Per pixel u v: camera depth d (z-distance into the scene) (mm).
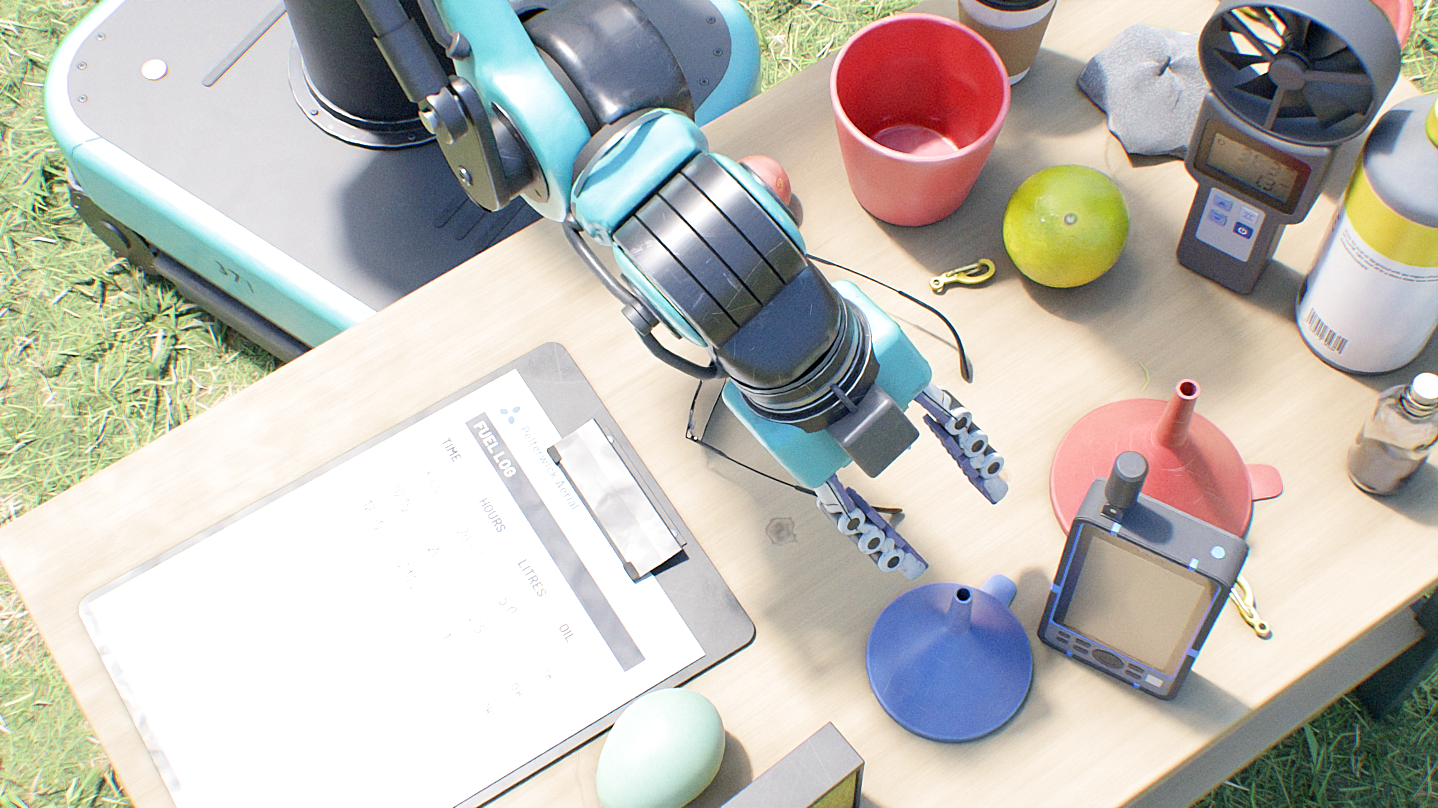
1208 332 1185
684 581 1114
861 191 1206
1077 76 1277
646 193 841
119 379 1877
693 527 1133
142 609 1112
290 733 1076
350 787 1061
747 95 1732
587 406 1168
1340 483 1136
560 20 856
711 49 1742
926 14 1303
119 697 1092
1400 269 1065
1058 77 1277
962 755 1065
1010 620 1087
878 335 901
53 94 1738
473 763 1065
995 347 1183
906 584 1113
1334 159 1080
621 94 844
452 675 1089
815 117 1266
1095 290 1200
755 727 1075
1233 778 1668
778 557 1122
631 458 1151
